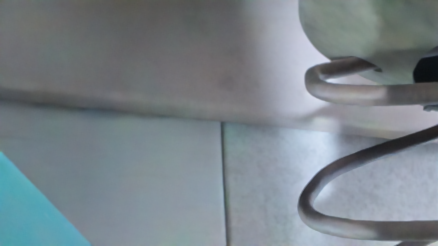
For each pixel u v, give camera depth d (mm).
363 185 383
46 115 317
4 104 311
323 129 370
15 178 75
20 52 301
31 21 305
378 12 217
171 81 328
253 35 350
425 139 286
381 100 201
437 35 217
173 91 328
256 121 353
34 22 306
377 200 385
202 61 336
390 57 233
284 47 357
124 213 325
